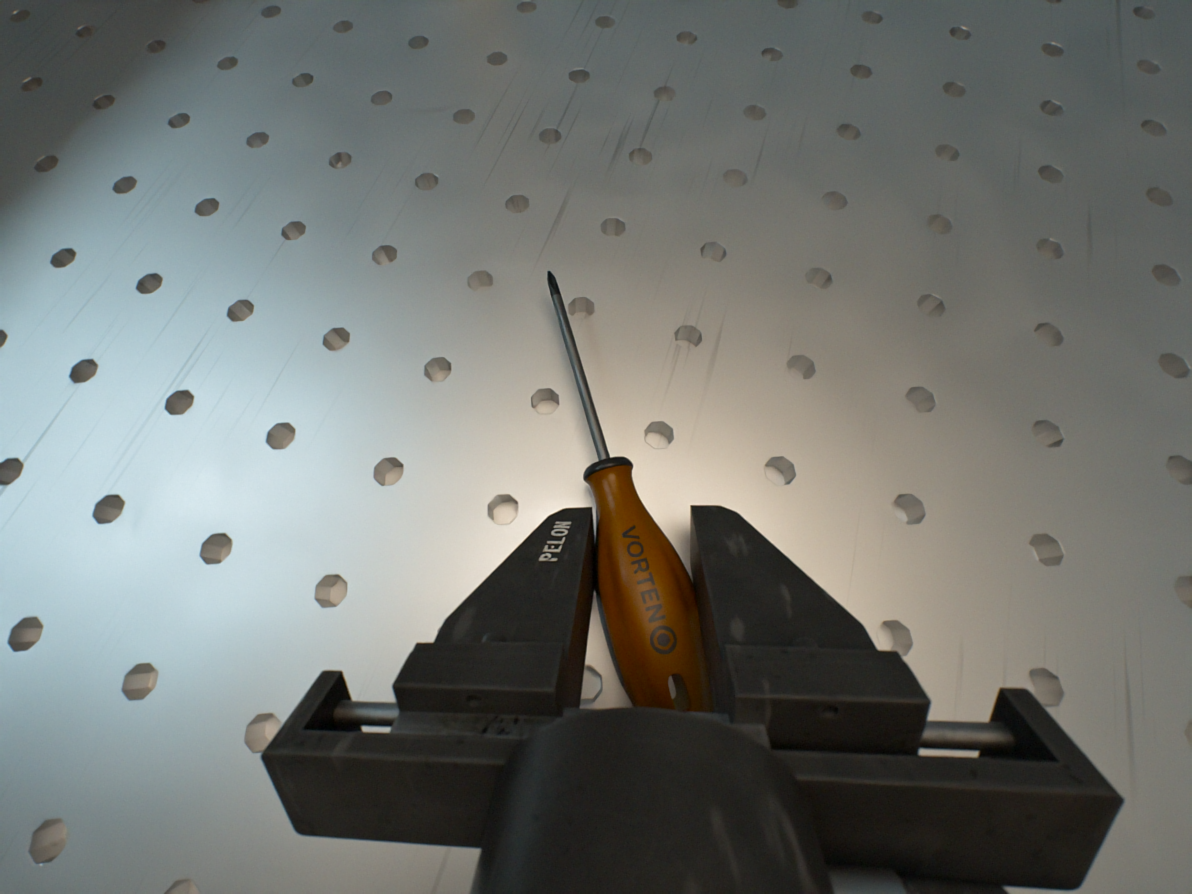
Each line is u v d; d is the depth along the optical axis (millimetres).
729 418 211
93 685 179
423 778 94
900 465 202
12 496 204
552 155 265
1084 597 183
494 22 304
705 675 153
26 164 269
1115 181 252
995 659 177
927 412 210
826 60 287
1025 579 186
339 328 230
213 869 160
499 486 202
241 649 182
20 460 210
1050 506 195
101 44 303
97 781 169
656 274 237
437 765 92
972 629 180
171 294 238
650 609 154
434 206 254
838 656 99
